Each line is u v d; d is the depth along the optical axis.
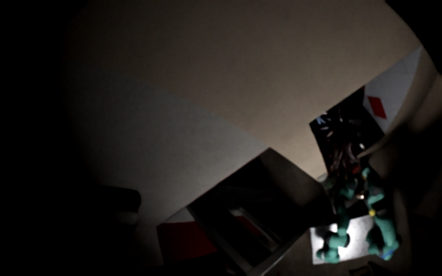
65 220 0.227
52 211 0.173
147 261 0.682
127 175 0.276
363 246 0.916
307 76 0.189
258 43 0.126
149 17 0.057
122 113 0.148
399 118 0.514
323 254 0.893
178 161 0.307
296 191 2.326
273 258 0.753
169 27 0.079
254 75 0.174
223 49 0.126
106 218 0.463
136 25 0.058
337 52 0.137
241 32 0.109
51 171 0.117
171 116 0.195
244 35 0.113
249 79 0.179
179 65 0.128
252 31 0.109
